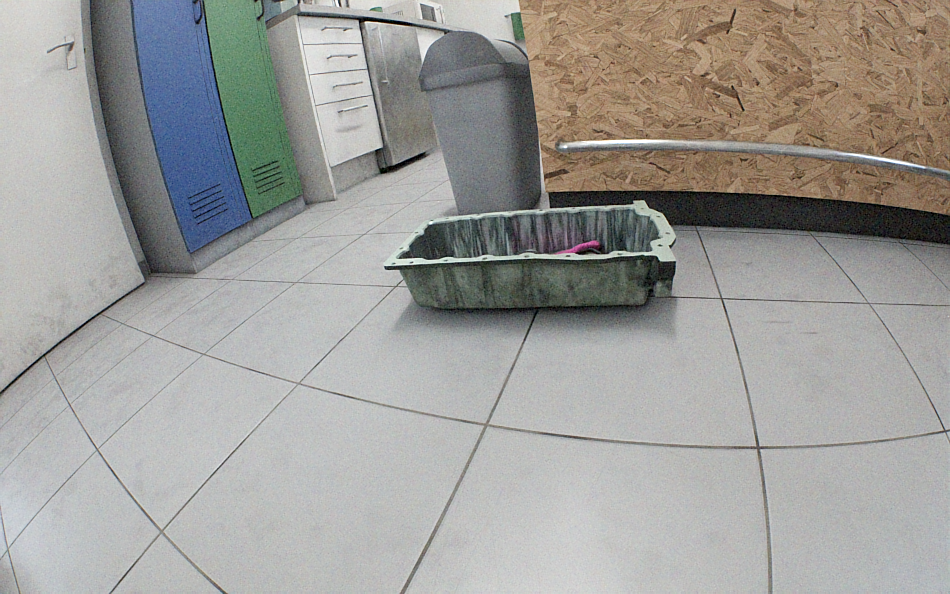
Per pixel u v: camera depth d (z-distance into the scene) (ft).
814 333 1.384
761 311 1.632
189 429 1.532
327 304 2.509
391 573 0.910
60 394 1.891
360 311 2.346
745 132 2.128
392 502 1.141
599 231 2.267
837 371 1.148
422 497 1.148
